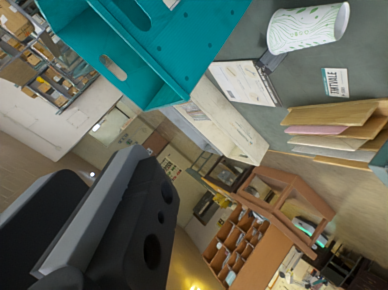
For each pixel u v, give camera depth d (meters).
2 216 0.061
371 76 0.494
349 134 0.570
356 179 2.569
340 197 3.238
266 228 3.751
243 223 4.131
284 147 1.020
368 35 0.436
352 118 0.534
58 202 0.069
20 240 0.058
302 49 0.539
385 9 0.393
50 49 2.927
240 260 3.630
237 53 0.696
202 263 8.822
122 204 0.050
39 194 0.065
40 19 6.353
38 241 0.061
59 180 0.071
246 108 0.944
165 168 11.645
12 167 4.982
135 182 0.056
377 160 0.414
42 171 5.819
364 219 3.363
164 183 0.062
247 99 0.864
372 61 0.468
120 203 0.051
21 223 0.059
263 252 3.571
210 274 8.331
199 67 0.414
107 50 0.771
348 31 0.450
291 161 3.261
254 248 3.526
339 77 0.538
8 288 0.054
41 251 0.061
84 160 10.146
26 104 6.783
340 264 5.731
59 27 0.713
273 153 3.443
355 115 0.534
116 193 0.052
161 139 11.507
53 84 6.941
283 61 0.603
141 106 0.832
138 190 0.052
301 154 0.972
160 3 0.382
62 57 3.598
